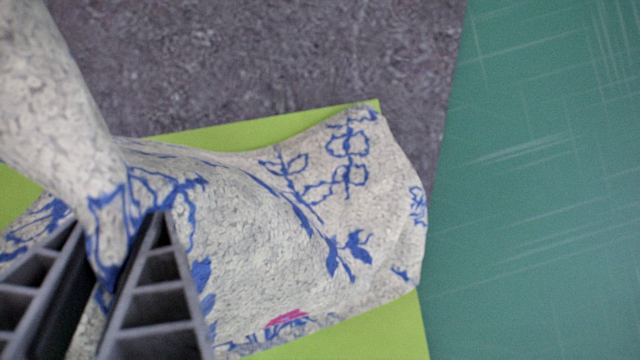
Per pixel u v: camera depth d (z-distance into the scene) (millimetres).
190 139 258
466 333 249
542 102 266
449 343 248
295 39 267
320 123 255
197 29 267
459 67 269
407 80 264
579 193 260
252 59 265
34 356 83
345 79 264
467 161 261
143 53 265
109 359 80
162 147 208
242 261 143
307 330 241
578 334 250
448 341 248
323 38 267
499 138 263
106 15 267
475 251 255
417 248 242
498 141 263
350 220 228
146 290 90
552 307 251
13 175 254
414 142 260
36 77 91
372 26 268
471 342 249
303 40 267
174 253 98
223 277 139
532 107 266
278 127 259
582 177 261
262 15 269
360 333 245
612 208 259
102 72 263
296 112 261
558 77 269
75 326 95
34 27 96
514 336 249
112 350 81
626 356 248
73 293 95
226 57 265
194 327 84
